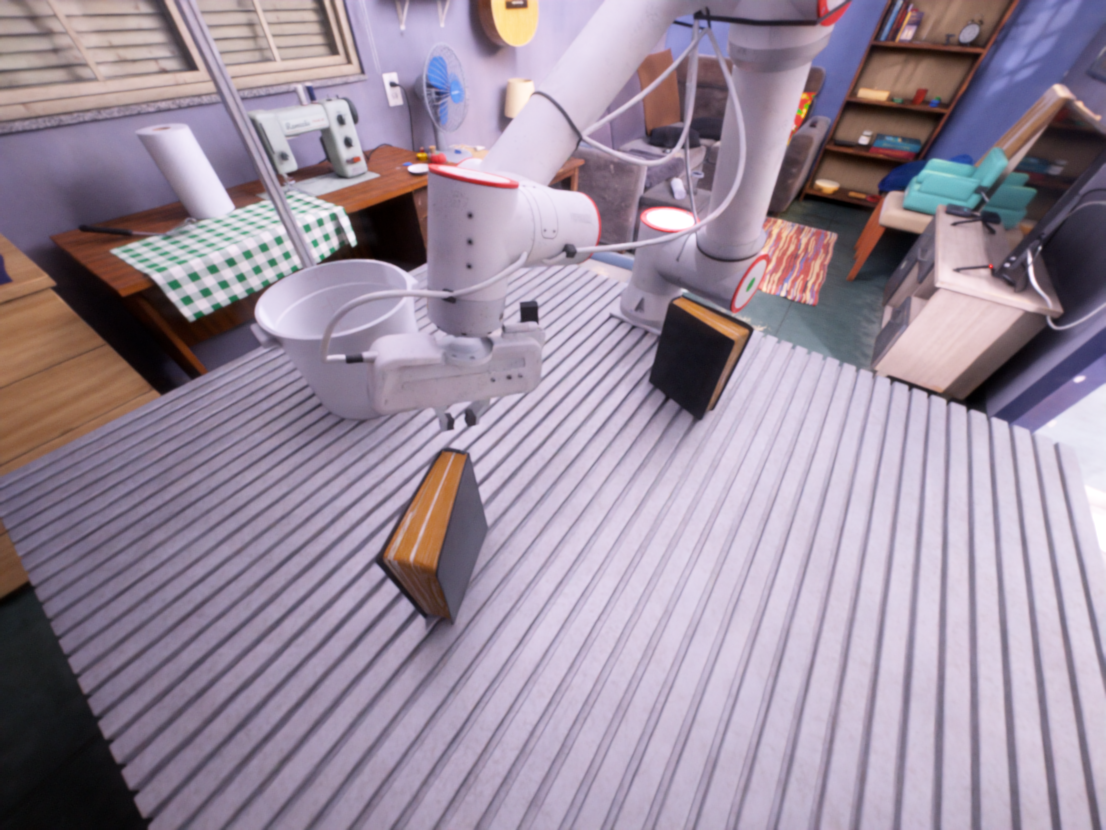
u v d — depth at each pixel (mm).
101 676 438
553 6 2386
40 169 1120
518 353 460
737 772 396
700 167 3279
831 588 521
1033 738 419
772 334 2164
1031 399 1434
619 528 571
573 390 780
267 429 681
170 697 427
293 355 595
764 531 573
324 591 504
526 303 764
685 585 519
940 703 443
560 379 786
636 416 720
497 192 327
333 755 407
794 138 2869
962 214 1915
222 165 1441
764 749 408
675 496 622
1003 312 1459
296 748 410
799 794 386
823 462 659
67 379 1040
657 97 3222
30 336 956
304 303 689
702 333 621
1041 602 513
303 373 631
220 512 574
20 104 1064
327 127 1406
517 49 2301
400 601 498
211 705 423
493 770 393
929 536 573
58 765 932
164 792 377
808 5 405
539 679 445
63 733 971
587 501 600
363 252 1956
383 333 598
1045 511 611
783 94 488
